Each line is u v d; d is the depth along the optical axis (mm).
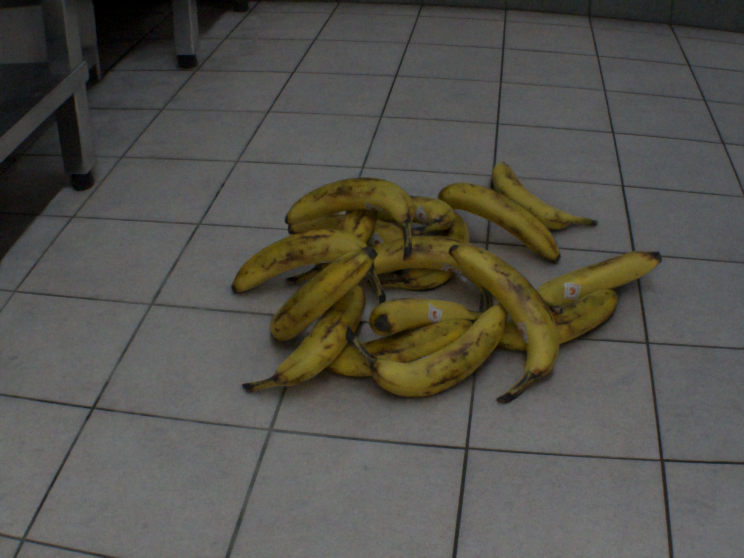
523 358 1058
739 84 1803
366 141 1540
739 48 2004
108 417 972
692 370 1033
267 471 909
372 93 1716
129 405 989
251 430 959
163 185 1418
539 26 2070
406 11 2154
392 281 1172
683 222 1318
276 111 1651
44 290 1177
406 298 1050
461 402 996
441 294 1166
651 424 959
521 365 1047
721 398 990
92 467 907
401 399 1001
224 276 1203
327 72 1812
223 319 1124
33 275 1207
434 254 1130
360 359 1011
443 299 1157
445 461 921
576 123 1606
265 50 1930
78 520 844
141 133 1589
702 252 1248
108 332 1101
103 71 1861
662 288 1174
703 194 1391
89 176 1408
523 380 1000
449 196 1234
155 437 948
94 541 823
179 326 1112
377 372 983
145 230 1304
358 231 1167
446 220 1187
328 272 988
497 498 876
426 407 990
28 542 816
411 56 1886
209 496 879
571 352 1066
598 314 1080
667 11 2109
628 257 1138
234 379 1029
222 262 1231
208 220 1325
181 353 1068
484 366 1047
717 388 1004
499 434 953
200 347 1077
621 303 1147
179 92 1741
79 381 1022
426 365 989
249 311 1139
